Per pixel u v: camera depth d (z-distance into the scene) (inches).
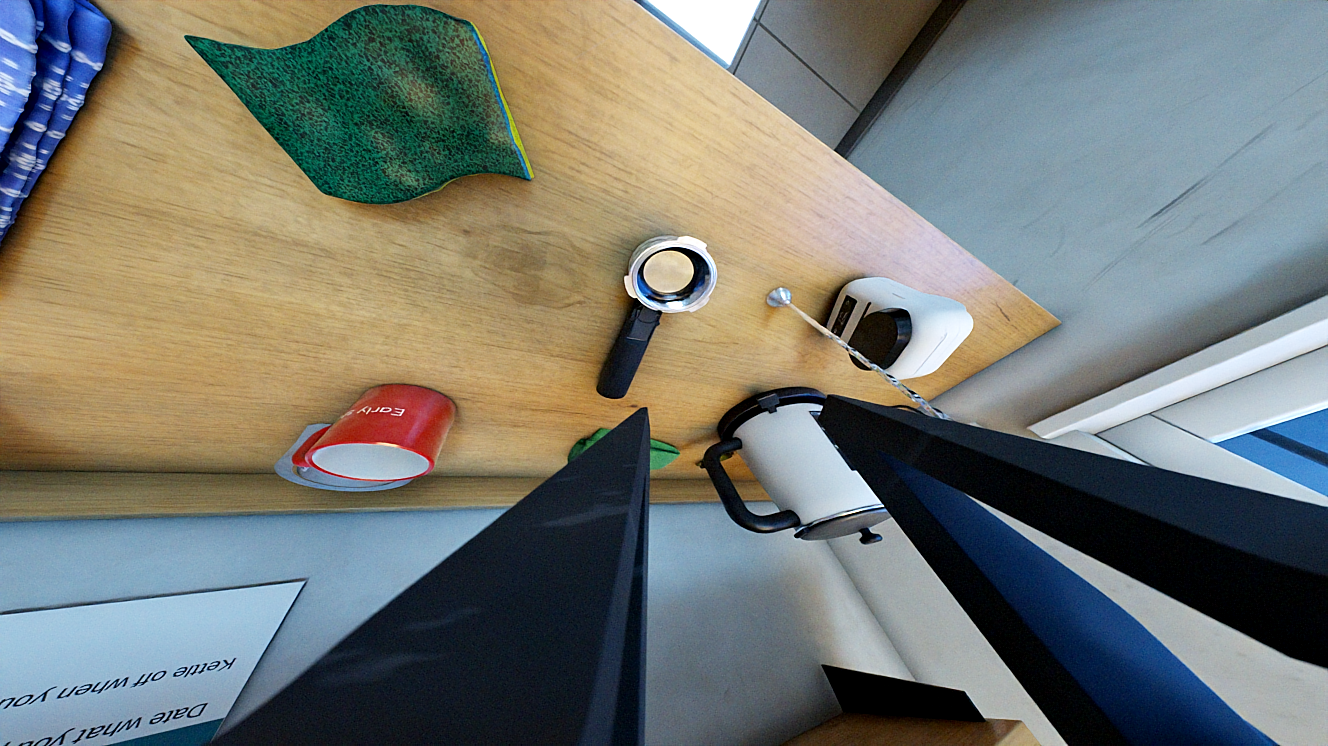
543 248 9.08
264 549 13.27
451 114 6.00
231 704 10.00
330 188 6.48
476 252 8.83
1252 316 12.88
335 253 8.21
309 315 9.36
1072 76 19.25
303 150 6.00
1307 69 12.95
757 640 18.05
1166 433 15.97
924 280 12.86
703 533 22.57
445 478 17.91
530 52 6.12
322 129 5.84
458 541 16.26
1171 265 14.80
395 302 9.53
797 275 11.49
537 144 7.23
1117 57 17.76
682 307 9.62
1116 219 16.56
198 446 12.70
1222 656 12.02
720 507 25.24
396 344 10.68
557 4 5.73
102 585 11.00
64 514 11.50
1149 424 16.45
